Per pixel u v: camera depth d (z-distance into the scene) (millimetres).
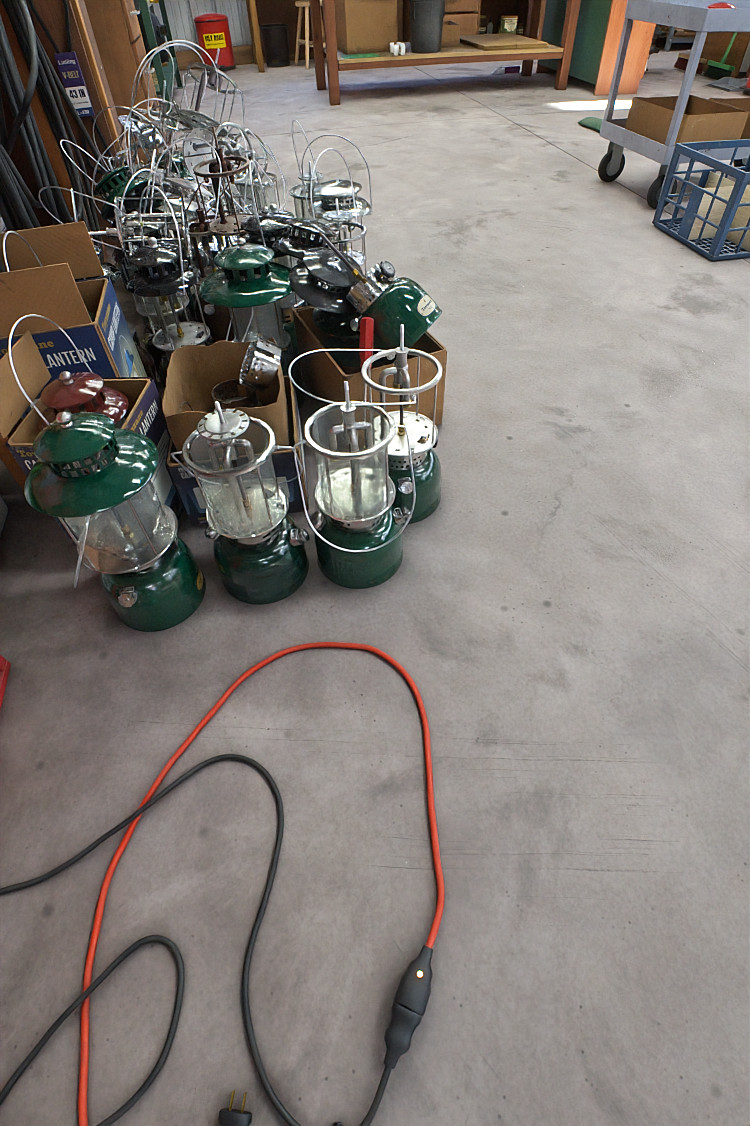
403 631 894
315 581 966
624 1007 573
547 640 875
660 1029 559
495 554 994
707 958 598
